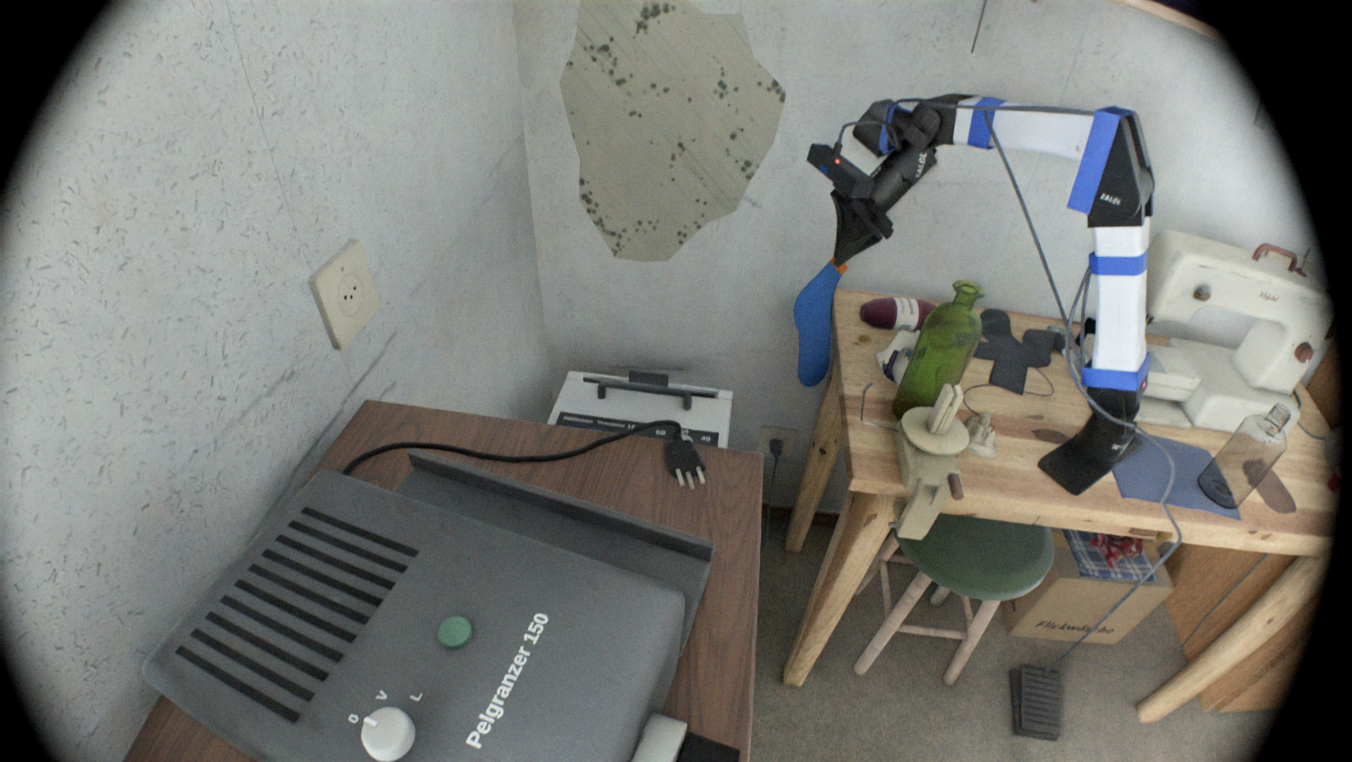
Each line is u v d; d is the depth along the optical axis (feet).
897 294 3.809
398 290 2.395
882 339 3.355
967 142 2.430
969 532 3.510
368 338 2.233
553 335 4.496
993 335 3.416
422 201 2.473
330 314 1.939
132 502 1.293
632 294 4.138
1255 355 2.759
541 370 4.513
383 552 1.160
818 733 4.110
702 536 1.658
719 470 1.841
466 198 2.879
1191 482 2.599
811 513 4.836
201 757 1.169
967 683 4.374
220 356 1.526
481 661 1.008
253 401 1.676
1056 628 4.511
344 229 1.986
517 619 1.068
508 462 1.836
